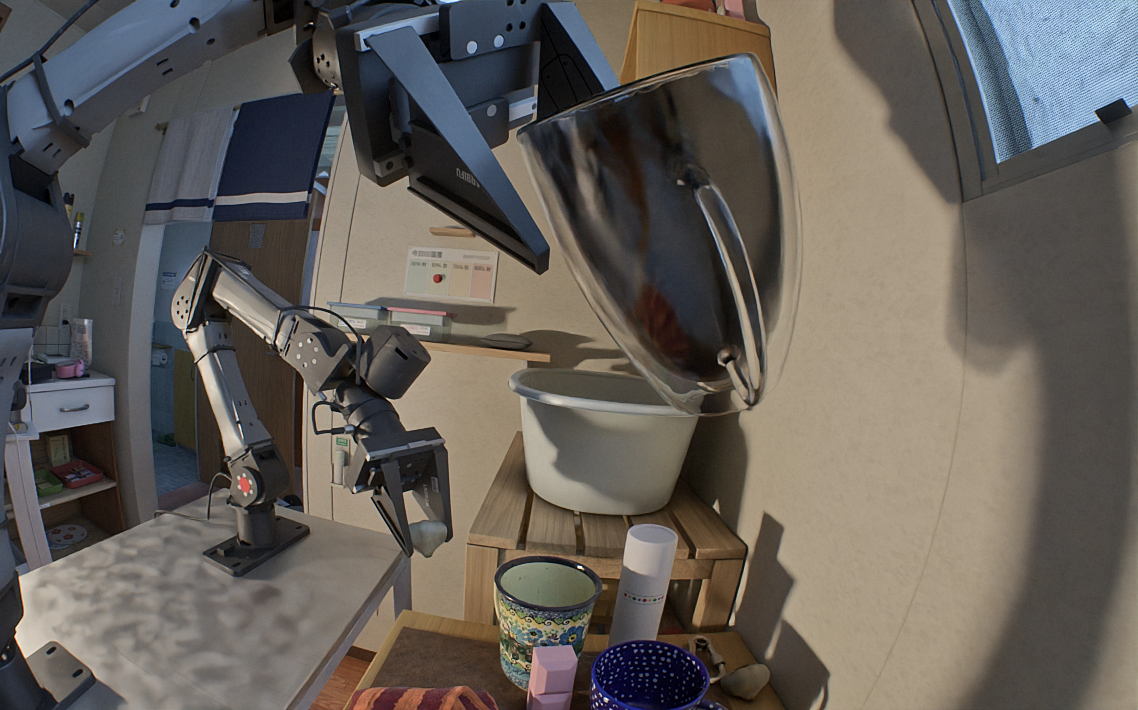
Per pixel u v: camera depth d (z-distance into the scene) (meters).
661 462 0.558
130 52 0.121
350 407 0.455
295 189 1.154
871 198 0.308
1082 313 0.102
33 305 0.127
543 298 1.186
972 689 0.108
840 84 0.337
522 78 0.189
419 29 0.140
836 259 0.370
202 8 0.137
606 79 0.174
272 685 0.261
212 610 0.328
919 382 0.242
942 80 0.197
